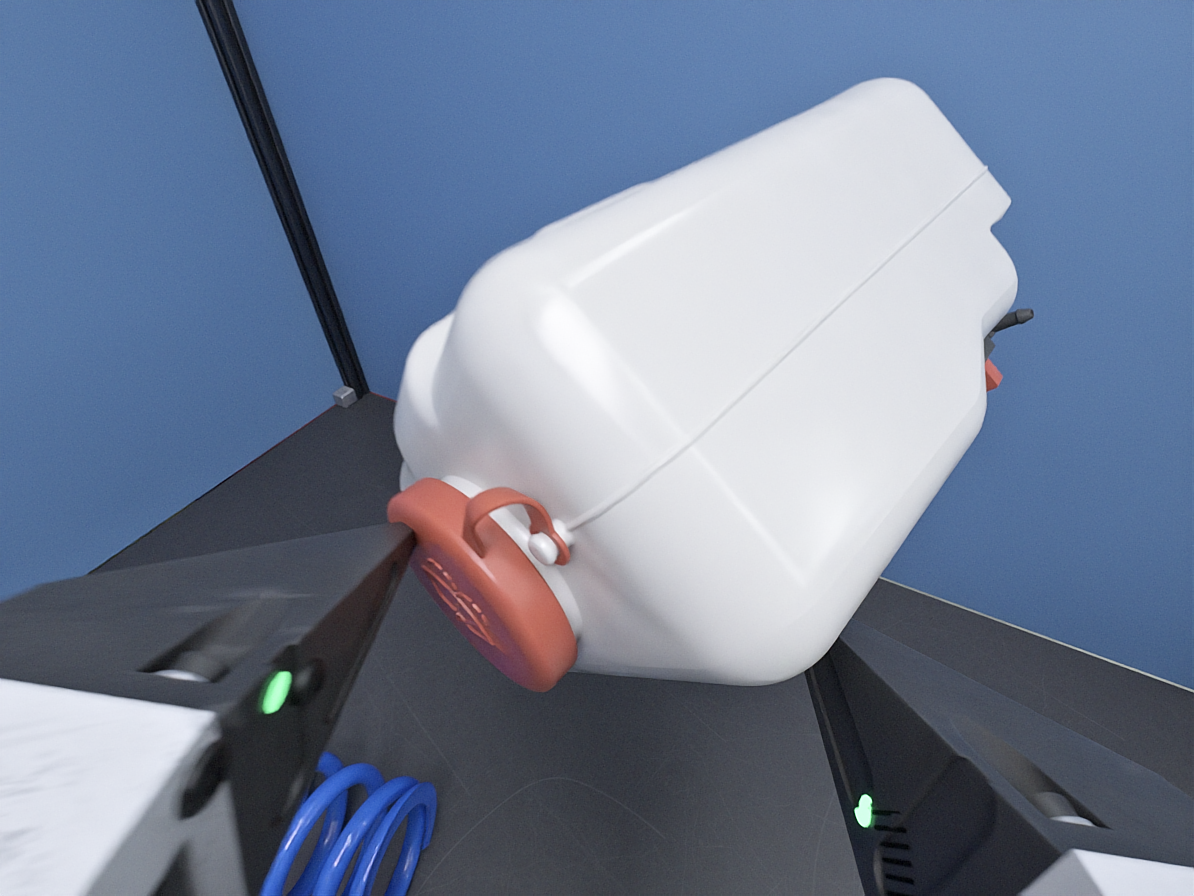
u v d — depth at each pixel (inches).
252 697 2.15
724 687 16.02
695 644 3.38
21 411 16.48
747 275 3.89
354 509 21.54
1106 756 3.00
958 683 3.55
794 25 11.18
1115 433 12.79
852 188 4.89
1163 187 10.04
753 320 3.76
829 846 13.10
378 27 15.58
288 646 2.47
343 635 3.11
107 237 17.04
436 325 4.79
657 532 3.21
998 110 10.48
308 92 18.16
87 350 17.46
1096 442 13.10
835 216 4.62
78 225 16.35
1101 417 12.73
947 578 17.51
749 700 15.73
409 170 18.08
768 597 3.17
